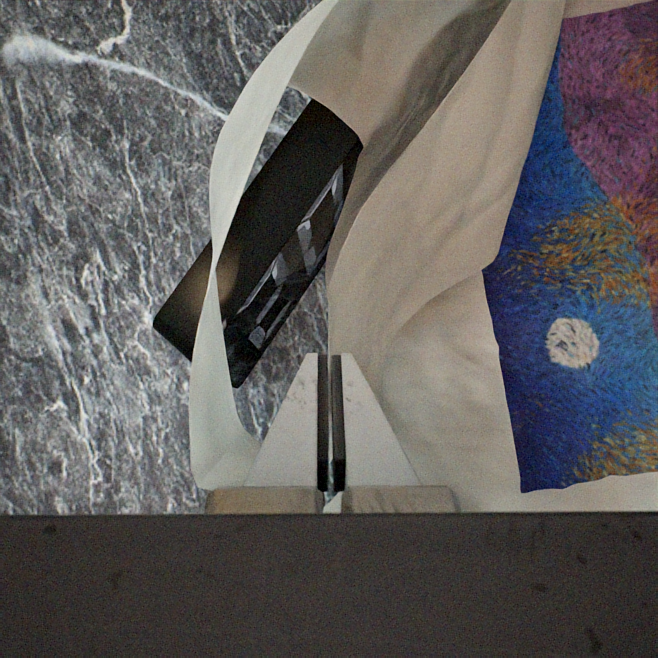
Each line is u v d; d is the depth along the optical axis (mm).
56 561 51
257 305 175
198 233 223
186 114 228
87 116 225
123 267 219
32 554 51
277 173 170
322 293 224
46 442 209
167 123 227
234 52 233
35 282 216
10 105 224
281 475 84
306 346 221
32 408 211
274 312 198
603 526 54
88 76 227
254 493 79
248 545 52
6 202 219
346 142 170
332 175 168
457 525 54
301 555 52
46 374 212
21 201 219
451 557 52
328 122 172
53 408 211
